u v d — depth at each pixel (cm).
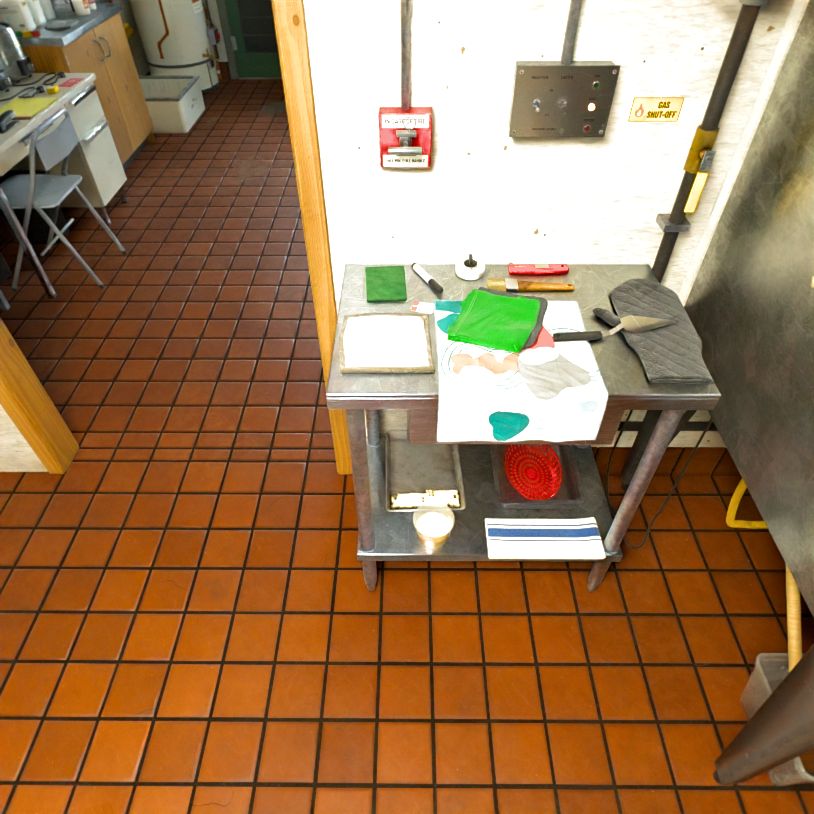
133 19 500.8
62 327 281.7
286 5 112.2
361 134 130.4
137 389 250.1
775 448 119.3
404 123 123.0
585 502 176.7
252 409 241.2
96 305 294.9
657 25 115.2
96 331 279.3
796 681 114.5
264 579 186.3
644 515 203.2
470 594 182.3
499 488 172.5
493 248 150.4
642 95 124.3
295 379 254.3
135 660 168.4
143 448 226.3
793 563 113.7
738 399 132.8
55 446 210.9
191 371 258.3
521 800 143.6
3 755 151.1
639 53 118.6
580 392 116.2
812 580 108.3
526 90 118.9
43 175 298.1
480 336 126.6
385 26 115.6
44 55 326.4
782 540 117.0
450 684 163.2
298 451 224.7
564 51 116.0
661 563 189.8
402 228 146.6
